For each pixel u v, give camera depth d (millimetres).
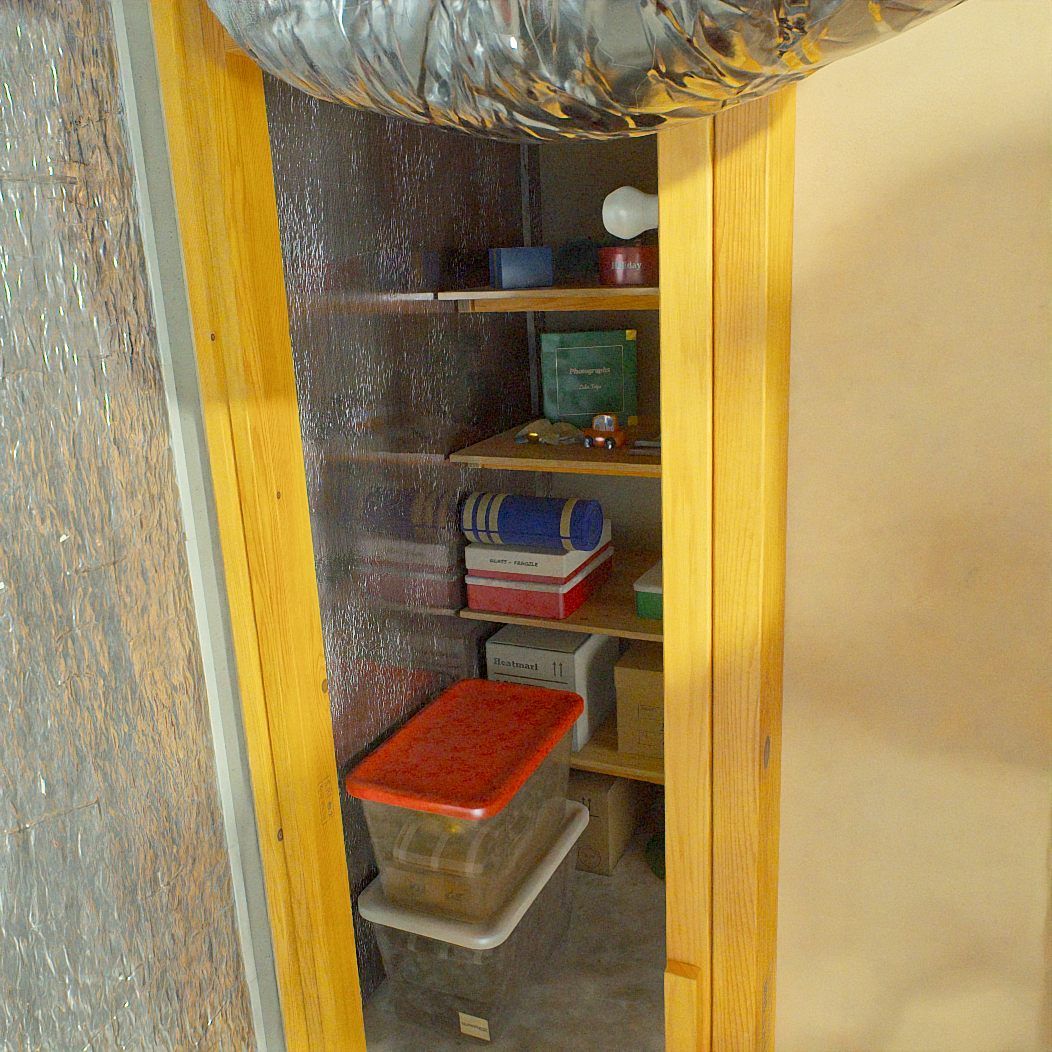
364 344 2290
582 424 2936
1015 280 717
